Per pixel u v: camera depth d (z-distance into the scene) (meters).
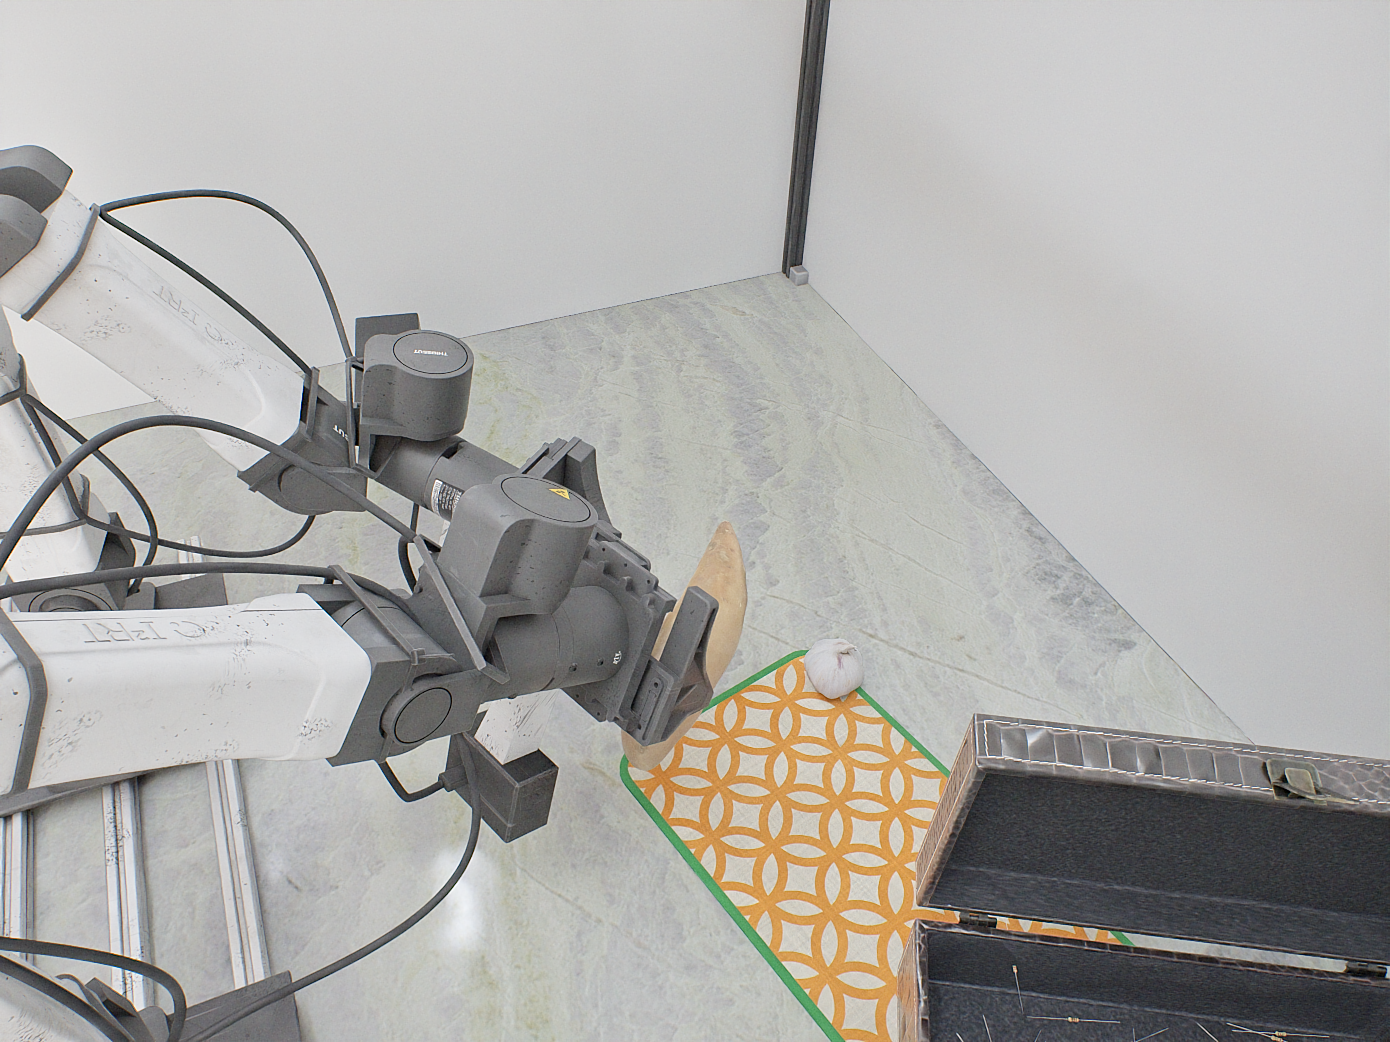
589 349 1.272
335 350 1.226
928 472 1.124
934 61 1.035
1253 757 0.554
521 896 0.770
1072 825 0.639
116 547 0.794
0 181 0.604
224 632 0.440
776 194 1.332
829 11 1.181
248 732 0.449
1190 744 0.559
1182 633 0.926
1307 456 0.763
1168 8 0.773
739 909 0.764
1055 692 0.917
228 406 0.683
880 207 1.189
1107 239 0.887
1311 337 0.735
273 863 0.784
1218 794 0.541
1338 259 0.702
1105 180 0.872
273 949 0.738
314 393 0.734
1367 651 0.759
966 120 1.014
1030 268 0.985
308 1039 0.695
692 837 0.805
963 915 0.684
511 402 1.193
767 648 0.944
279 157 1.065
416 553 1.018
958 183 1.050
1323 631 0.790
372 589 0.531
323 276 0.749
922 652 0.946
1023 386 1.039
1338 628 0.777
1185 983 0.686
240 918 0.735
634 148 1.214
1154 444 0.898
